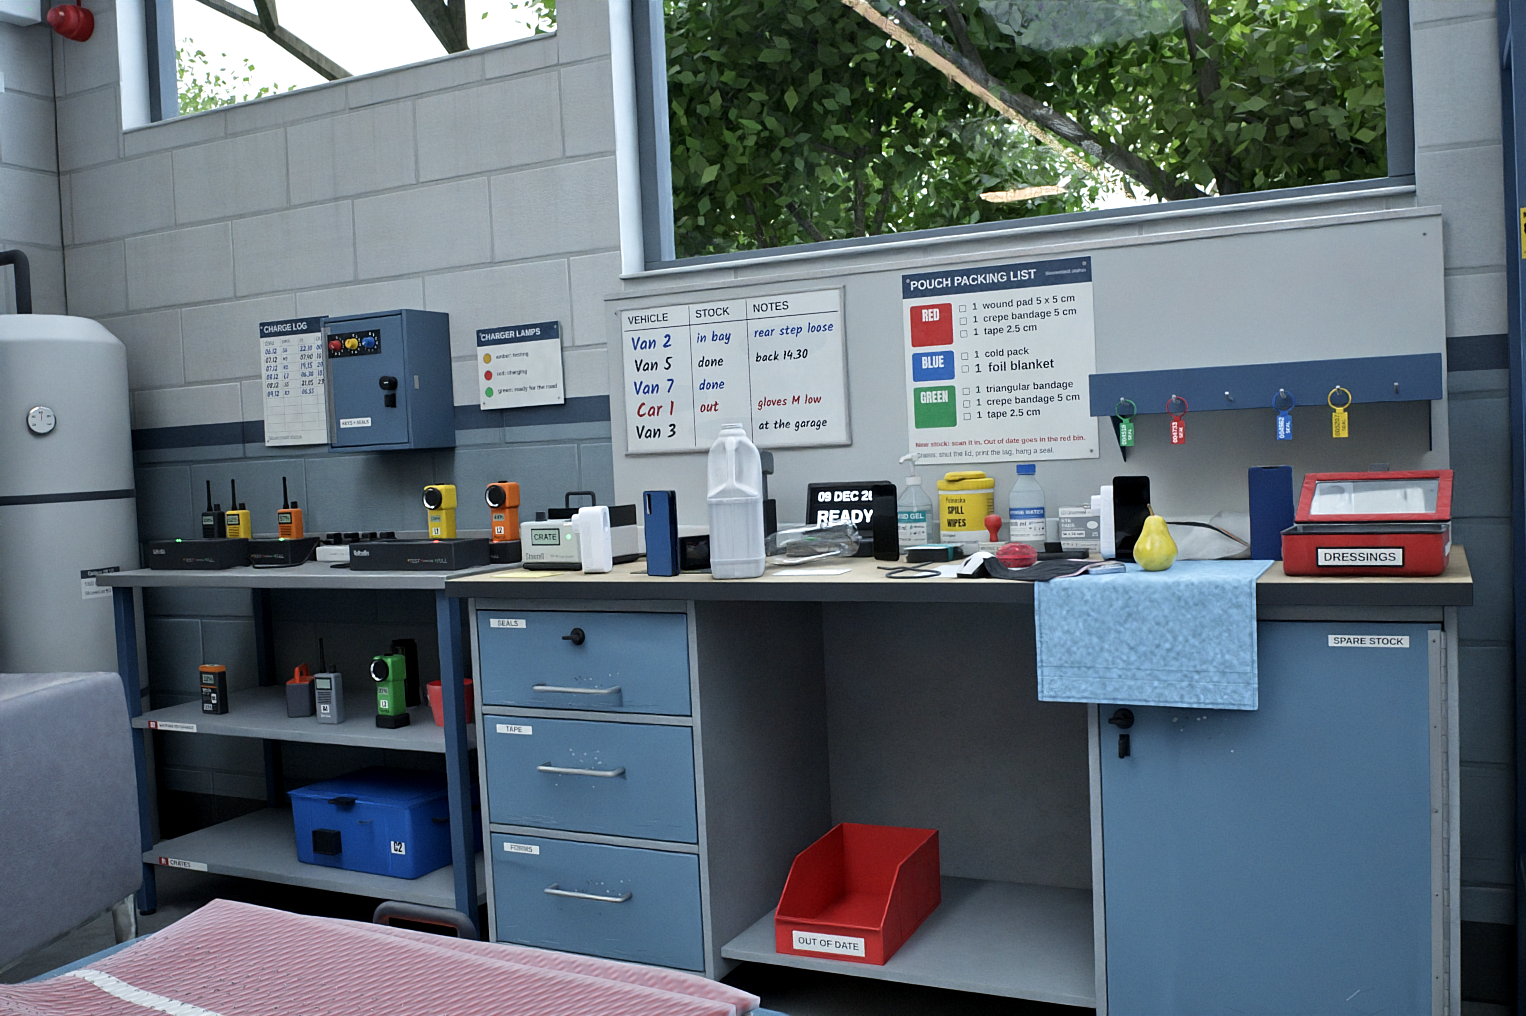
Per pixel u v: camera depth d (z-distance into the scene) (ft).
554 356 10.737
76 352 11.452
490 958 2.368
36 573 11.257
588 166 10.548
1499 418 7.860
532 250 10.830
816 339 9.618
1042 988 7.452
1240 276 8.345
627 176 10.563
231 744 12.734
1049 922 8.464
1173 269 8.522
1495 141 7.779
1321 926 6.642
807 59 28.659
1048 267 8.862
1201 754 6.852
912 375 9.330
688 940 8.293
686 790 8.228
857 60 26.450
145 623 13.159
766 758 8.931
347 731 9.949
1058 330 8.860
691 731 8.192
